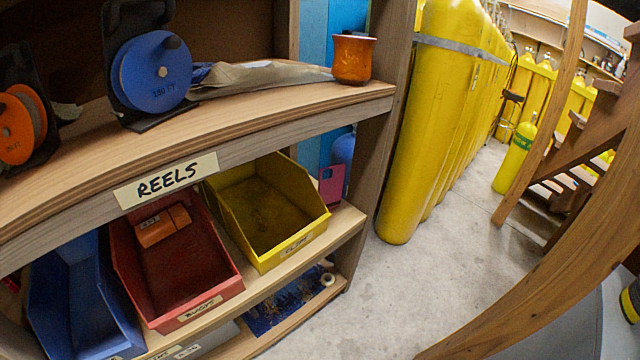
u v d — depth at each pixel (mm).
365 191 621
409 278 1026
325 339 792
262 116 262
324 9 800
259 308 763
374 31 412
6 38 135
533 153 974
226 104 296
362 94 370
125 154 186
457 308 868
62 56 282
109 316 327
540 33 1777
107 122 260
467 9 519
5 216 91
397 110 478
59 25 239
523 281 323
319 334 809
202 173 242
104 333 292
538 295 247
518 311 283
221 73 377
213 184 676
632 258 407
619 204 123
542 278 252
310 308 778
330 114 342
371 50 360
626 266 437
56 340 195
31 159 164
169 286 424
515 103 2085
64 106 290
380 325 838
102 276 291
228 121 247
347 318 869
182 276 451
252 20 585
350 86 393
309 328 830
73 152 189
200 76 368
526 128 1255
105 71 187
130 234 492
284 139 305
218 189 698
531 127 1231
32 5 154
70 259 388
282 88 363
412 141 869
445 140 811
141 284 384
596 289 196
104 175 162
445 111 739
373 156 554
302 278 882
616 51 847
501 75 1487
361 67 367
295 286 851
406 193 991
